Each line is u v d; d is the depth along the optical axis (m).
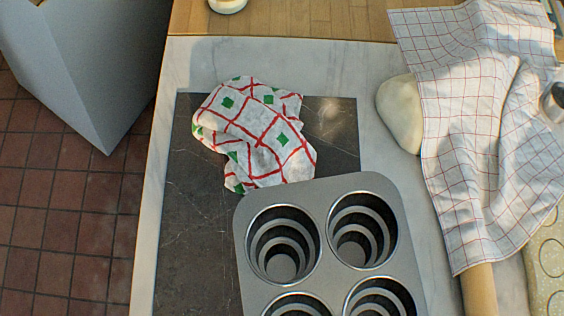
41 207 1.755
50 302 1.600
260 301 0.631
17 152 1.853
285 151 0.818
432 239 0.798
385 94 0.863
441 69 0.858
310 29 0.980
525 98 0.894
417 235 0.800
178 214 0.802
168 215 0.801
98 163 1.844
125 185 1.808
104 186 1.803
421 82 0.847
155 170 0.838
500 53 0.881
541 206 0.789
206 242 0.784
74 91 1.517
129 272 1.667
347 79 0.929
